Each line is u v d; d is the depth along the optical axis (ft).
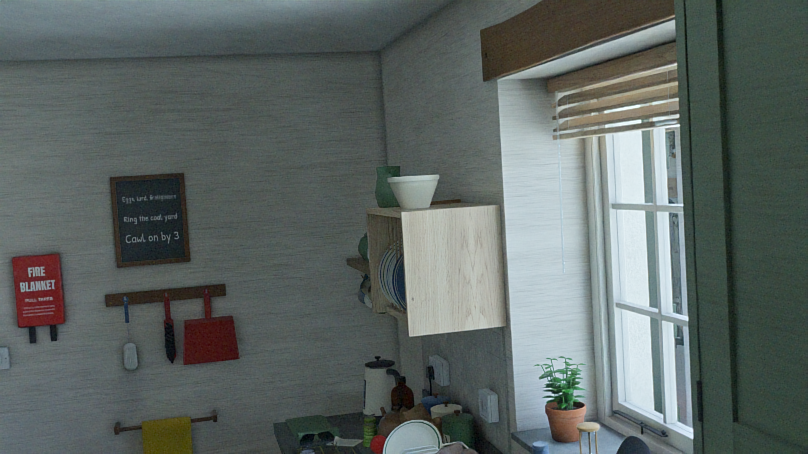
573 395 7.964
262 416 12.573
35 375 11.792
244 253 12.406
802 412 2.926
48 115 11.686
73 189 11.805
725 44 3.181
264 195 12.439
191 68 12.113
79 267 11.868
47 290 11.658
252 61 12.314
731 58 3.153
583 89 8.376
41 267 11.625
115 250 11.973
